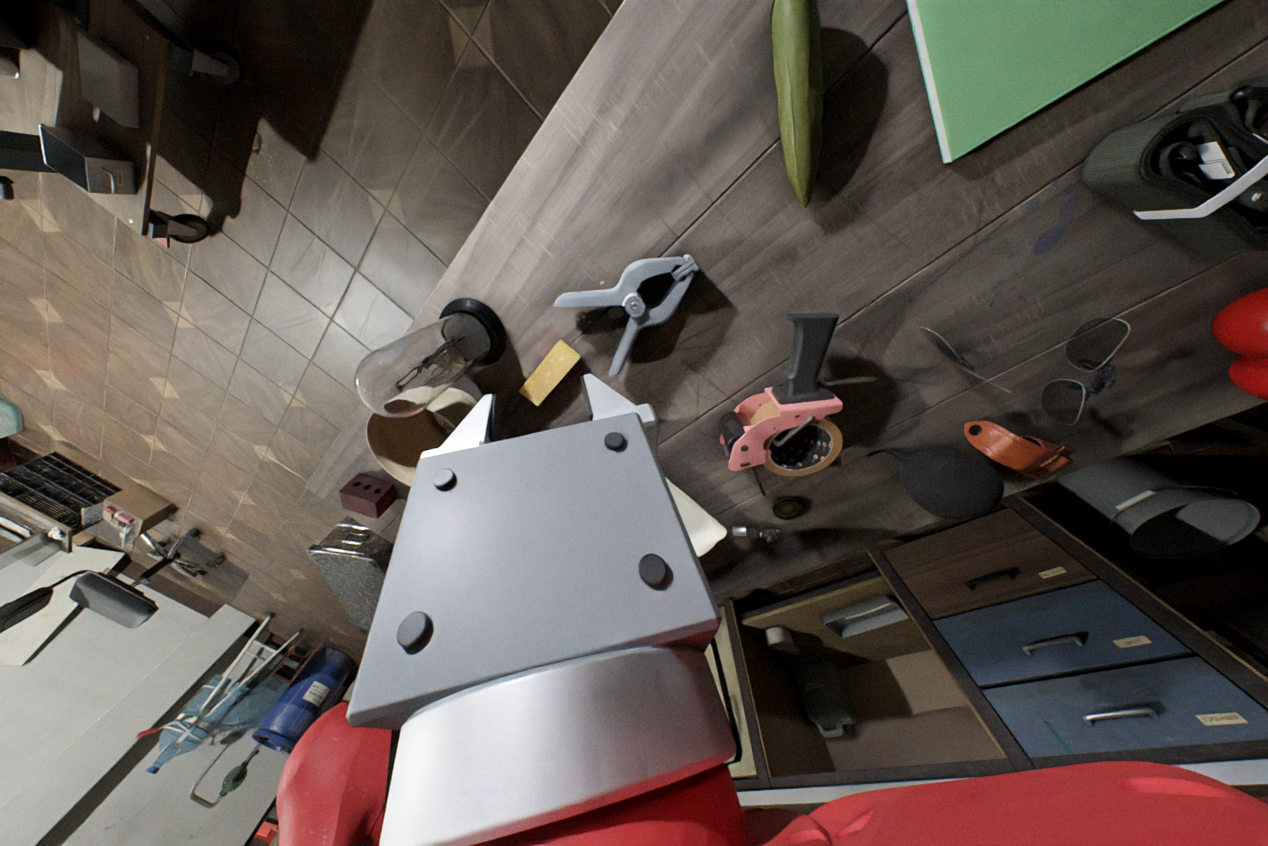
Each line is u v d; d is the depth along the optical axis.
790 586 1.751
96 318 1.575
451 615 0.066
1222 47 0.258
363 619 1.908
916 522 0.516
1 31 0.819
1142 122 0.272
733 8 0.287
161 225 1.098
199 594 2.957
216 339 1.527
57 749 2.187
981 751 1.248
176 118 1.100
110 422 1.948
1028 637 0.963
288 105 1.034
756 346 0.423
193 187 1.203
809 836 0.051
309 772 0.367
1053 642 0.906
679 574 0.067
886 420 0.444
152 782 2.340
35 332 1.682
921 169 0.319
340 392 1.569
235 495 2.118
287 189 1.157
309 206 1.174
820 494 0.517
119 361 1.692
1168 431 0.398
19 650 2.269
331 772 0.369
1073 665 0.882
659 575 0.066
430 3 0.873
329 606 2.683
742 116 0.320
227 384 1.655
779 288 0.387
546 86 0.919
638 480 0.085
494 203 0.389
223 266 1.340
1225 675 0.740
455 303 0.446
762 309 0.400
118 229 1.331
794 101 0.284
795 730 1.421
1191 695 0.751
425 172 1.066
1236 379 0.343
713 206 0.358
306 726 2.709
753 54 0.299
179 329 1.532
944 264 0.352
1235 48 0.258
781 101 0.291
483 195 1.076
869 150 0.318
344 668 3.052
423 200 1.108
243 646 2.972
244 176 1.158
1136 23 0.252
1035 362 0.384
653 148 0.342
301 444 1.788
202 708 2.396
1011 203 0.321
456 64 0.925
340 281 1.294
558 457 0.093
